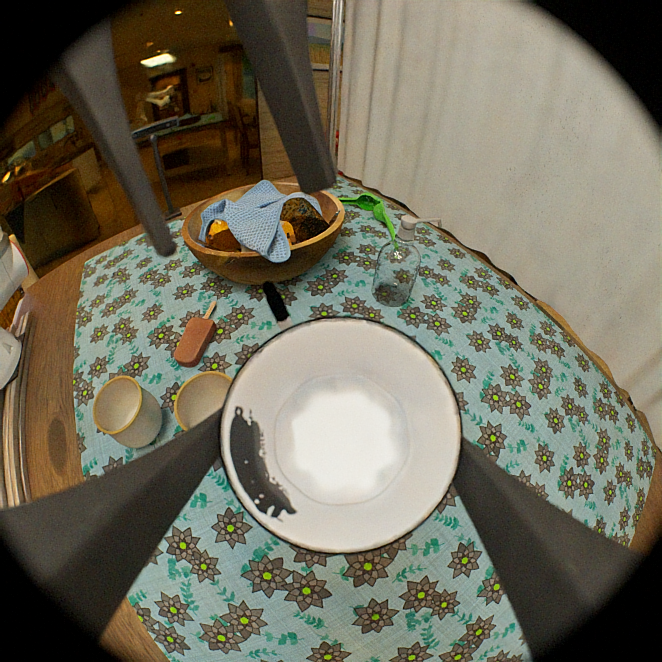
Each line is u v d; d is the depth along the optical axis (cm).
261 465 9.9
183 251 62.0
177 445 6.7
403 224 40.7
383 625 19.4
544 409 38.2
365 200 77.4
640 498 22.3
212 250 44.4
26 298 50.9
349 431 13.9
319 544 7.3
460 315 51.5
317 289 54.0
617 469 28.4
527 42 22.3
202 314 48.6
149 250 62.7
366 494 12.0
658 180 17.1
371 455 13.2
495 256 63.7
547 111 32.1
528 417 37.4
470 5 23.3
